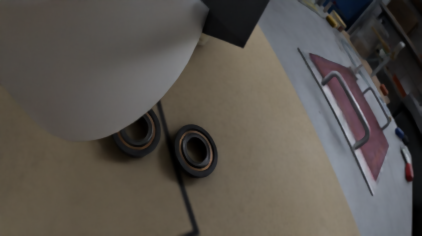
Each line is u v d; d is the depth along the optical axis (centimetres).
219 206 14.1
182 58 5.6
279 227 16.0
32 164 8.5
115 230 9.8
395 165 51.1
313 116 29.7
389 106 235.1
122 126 5.4
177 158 13.4
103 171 10.9
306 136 25.4
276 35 37.3
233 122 19.1
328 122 32.1
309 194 20.2
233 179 16.0
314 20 71.5
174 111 16.0
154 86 5.0
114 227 9.8
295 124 25.2
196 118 16.9
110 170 11.2
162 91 5.8
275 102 25.0
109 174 11.0
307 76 36.3
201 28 6.0
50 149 9.5
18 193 7.4
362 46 118.7
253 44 29.4
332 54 60.6
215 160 15.0
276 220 16.2
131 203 11.0
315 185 21.6
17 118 8.8
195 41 6.0
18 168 7.9
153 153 13.4
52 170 9.1
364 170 31.6
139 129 13.6
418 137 101.6
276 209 16.8
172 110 16.0
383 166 40.4
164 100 16.0
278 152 20.7
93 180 10.3
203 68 20.5
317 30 64.8
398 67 221.5
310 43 49.7
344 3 271.1
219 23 5.7
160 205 11.9
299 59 38.2
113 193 10.7
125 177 11.5
